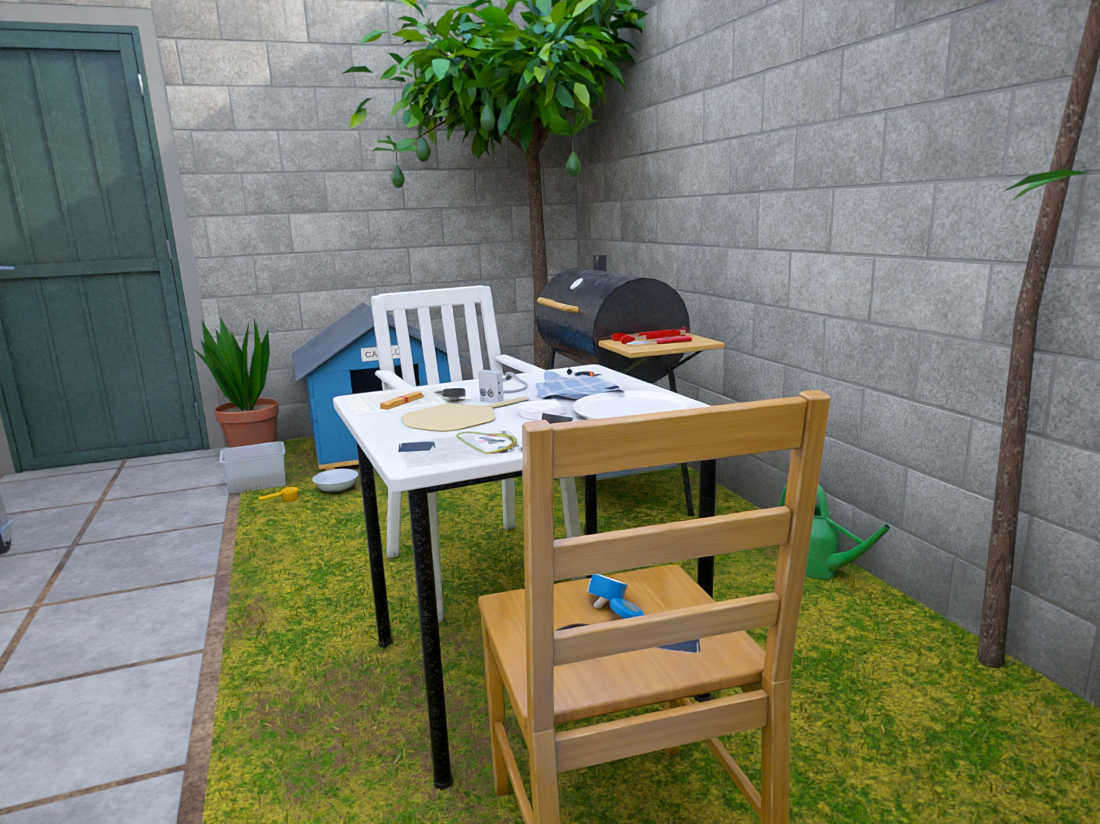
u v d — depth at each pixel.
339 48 3.783
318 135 3.850
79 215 3.618
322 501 3.252
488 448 1.498
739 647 1.274
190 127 3.659
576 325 2.745
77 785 1.654
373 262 4.093
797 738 1.710
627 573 1.545
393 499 2.582
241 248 3.864
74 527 3.074
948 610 2.160
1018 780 1.566
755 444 1.007
